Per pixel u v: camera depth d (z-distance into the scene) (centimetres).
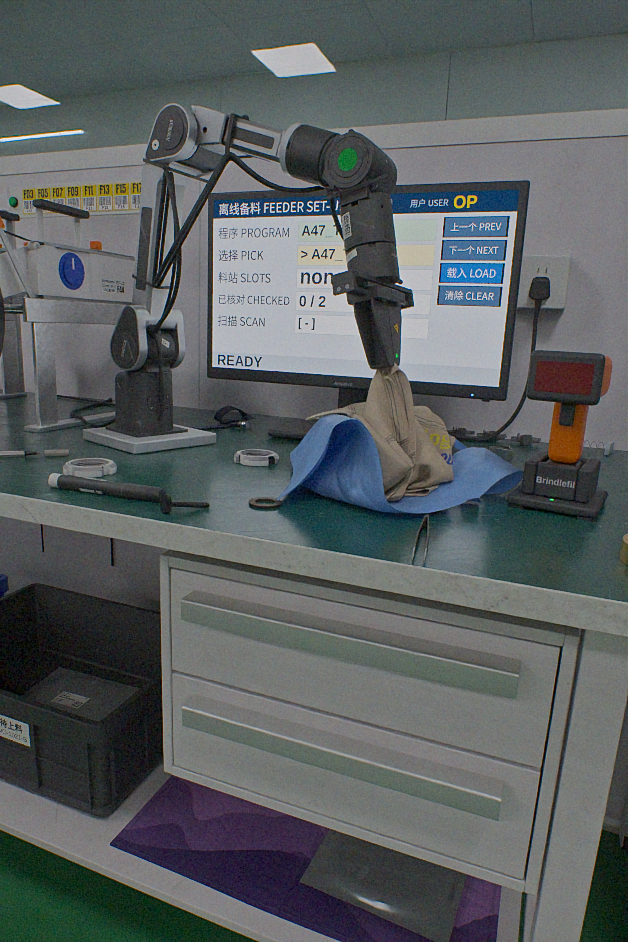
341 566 49.9
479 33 249.3
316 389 124.3
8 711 95.4
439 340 93.0
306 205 96.3
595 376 57.1
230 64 290.4
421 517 60.6
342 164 65.7
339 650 57.2
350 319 97.4
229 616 61.0
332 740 61.3
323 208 95.4
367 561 48.9
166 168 75.7
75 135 343.4
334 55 276.2
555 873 56.0
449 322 92.0
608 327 102.9
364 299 65.9
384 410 67.9
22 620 133.7
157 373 88.1
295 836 92.2
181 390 135.9
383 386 69.0
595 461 66.4
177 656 67.9
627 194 98.0
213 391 133.0
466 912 80.8
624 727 115.2
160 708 105.0
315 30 253.4
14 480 67.6
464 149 105.5
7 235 112.0
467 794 55.3
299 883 84.2
